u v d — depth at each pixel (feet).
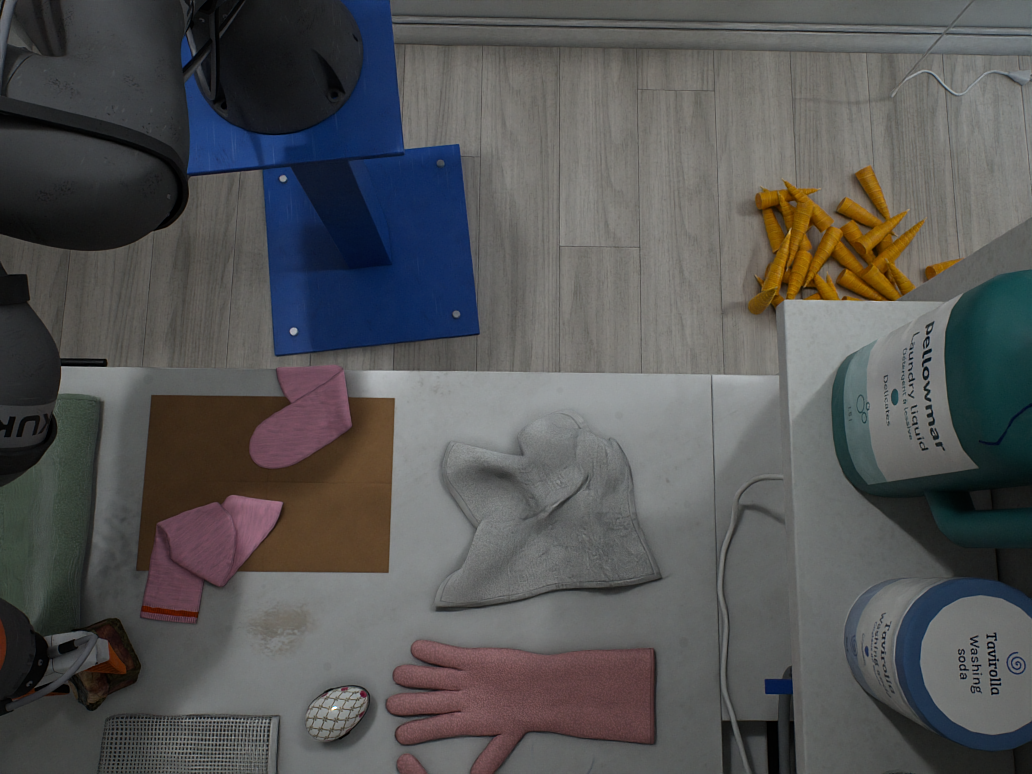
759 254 6.633
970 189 6.761
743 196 6.715
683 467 3.368
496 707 3.172
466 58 6.880
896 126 6.844
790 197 6.535
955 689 1.634
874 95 6.889
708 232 6.657
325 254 6.527
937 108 6.879
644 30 6.675
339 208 5.359
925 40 6.770
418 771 3.116
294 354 6.426
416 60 6.869
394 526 3.307
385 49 3.977
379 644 3.229
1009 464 1.424
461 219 6.596
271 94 3.673
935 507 1.771
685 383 3.428
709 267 6.607
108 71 2.052
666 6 6.433
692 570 3.299
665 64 6.903
